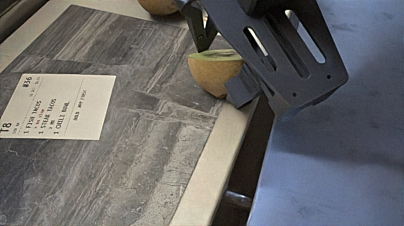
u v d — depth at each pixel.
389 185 0.268
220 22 0.242
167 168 0.315
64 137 0.333
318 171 0.275
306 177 0.272
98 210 0.290
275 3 0.248
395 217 0.253
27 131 0.337
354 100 0.320
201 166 0.318
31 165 0.315
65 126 0.341
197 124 0.345
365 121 0.306
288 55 0.260
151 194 0.299
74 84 0.374
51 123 0.343
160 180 0.308
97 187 0.303
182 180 0.308
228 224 0.732
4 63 0.396
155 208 0.292
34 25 0.437
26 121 0.344
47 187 0.302
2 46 0.413
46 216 0.287
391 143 0.292
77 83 0.375
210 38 0.350
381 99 0.321
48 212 0.289
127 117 0.350
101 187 0.303
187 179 0.308
